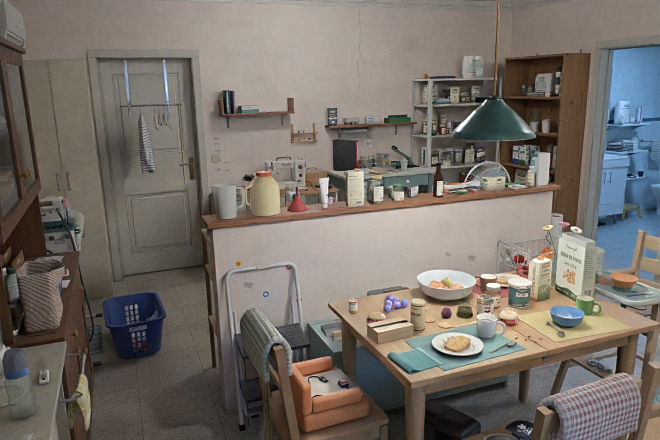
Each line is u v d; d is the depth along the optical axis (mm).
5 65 2330
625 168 6701
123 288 5051
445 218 3329
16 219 2186
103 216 4653
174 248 5494
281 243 2977
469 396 3187
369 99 5790
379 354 2143
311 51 5458
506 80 5979
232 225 2816
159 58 5041
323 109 5630
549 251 3521
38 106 4289
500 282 2809
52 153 4394
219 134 5303
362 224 3132
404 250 3271
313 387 2289
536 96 5615
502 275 2902
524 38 6078
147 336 3711
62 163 4435
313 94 5558
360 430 2160
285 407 2007
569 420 1528
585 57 5252
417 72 5926
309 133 5578
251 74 5293
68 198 4506
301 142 5619
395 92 5882
